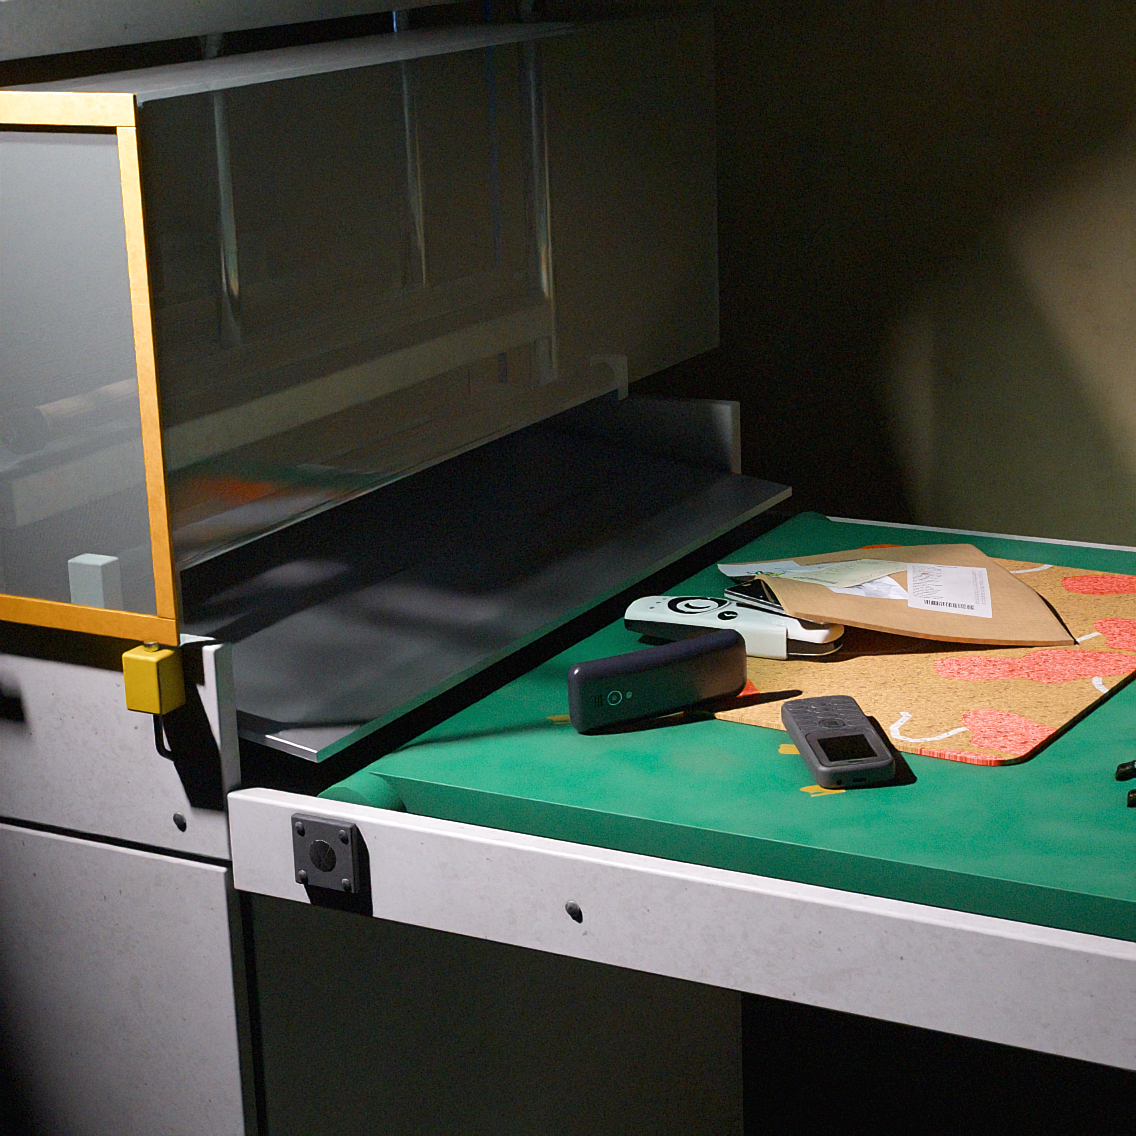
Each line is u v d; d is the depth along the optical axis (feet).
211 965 5.552
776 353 8.579
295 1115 5.774
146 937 5.627
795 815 5.071
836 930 4.740
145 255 5.082
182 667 5.358
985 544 6.974
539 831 5.223
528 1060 6.752
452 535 6.729
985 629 6.059
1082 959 4.504
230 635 5.916
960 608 6.173
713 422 7.498
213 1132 5.682
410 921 5.242
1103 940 4.522
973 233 8.123
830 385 8.510
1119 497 8.112
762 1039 9.332
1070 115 7.868
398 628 6.056
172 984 5.625
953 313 8.228
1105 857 4.806
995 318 8.161
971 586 6.337
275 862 5.383
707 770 5.337
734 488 7.348
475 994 6.458
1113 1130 8.713
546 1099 6.867
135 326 5.142
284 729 5.436
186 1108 5.704
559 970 6.856
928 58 8.046
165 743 5.449
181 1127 5.728
